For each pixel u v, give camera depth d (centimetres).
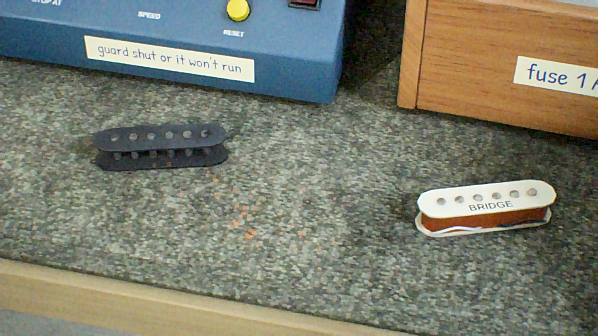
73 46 63.1
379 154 59.1
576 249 53.5
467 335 49.0
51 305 53.2
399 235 54.1
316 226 54.5
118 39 61.9
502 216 53.9
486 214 53.6
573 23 54.5
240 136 60.2
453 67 58.4
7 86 63.7
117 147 56.9
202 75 62.2
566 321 49.7
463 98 59.7
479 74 58.3
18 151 58.9
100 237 53.7
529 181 55.1
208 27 60.8
